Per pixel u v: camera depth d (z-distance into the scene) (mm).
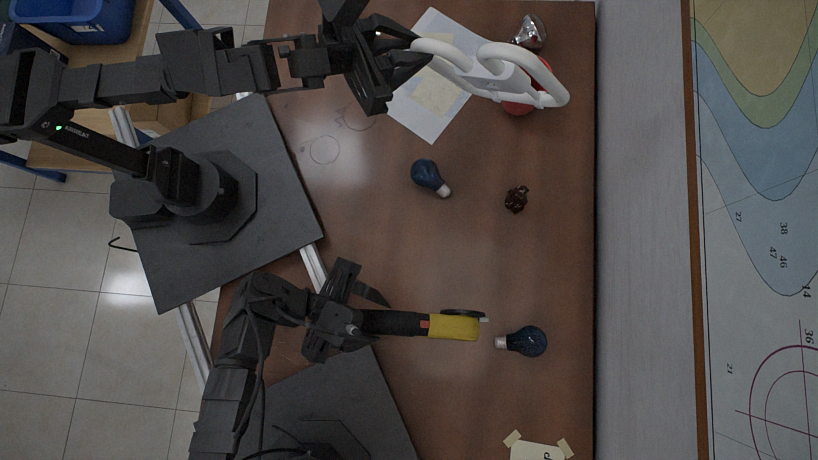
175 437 1744
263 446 817
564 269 873
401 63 496
